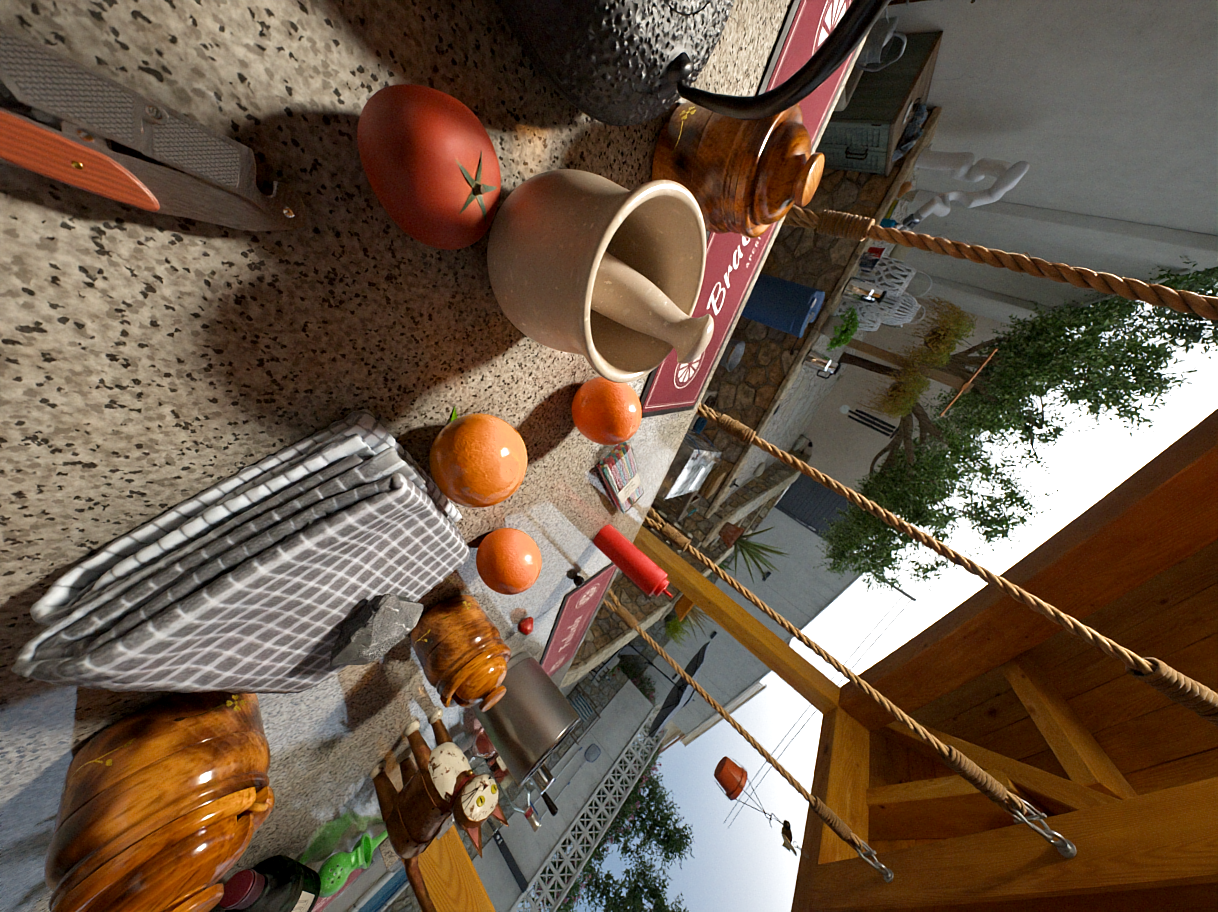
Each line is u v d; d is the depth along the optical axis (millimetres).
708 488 2987
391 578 215
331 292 155
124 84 85
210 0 88
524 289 168
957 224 2718
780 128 198
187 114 97
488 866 5586
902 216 2673
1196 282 1894
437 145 114
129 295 108
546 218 150
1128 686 853
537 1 112
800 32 280
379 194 125
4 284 88
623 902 6529
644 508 775
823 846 1037
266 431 165
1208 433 749
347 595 190
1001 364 3442
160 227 105
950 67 1436
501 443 221
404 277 176
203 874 155
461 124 119
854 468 6408
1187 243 1701
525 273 162
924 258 3682
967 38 1280
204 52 92
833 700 1568
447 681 318
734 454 3069
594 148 212
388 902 4406
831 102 390
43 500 116
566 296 154
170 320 119
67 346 103
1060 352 2834
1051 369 2691
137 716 177
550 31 121
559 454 394
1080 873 489
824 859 1006
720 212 243
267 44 100
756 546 3325
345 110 123
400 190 120
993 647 1106
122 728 171
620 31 123
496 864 5639
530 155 187
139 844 141
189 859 150
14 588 120
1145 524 819
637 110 162
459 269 196
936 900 642
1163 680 412
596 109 158
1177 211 1608
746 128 200
